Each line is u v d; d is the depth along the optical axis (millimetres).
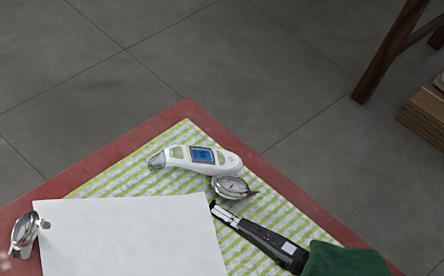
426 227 2355
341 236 1246
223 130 1358
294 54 2777
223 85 2626
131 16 2786
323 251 1174
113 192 1234
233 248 1198
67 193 1226
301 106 2613
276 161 2441
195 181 1271
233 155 1277
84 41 2669
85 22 2732
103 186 1239
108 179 1249
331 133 2552
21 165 2293
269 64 2725
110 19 2760
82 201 1214
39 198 1212
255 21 2864
